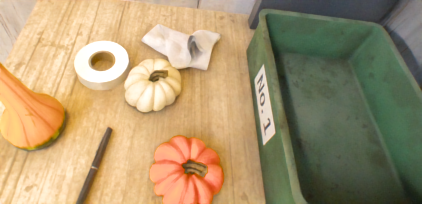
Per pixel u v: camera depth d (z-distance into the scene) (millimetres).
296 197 313
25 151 399
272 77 415
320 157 460
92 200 374
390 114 487
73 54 514
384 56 514
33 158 395
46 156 399
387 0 571
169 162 365
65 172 390
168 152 372
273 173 386
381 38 526
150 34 543
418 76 533
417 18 547
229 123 477
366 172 456
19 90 340
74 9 585
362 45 571
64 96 460
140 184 396
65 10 579
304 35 554
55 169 390
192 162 362
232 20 641
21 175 379
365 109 536
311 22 526
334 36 556
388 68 502
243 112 495
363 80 561
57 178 384
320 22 526
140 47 549
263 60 473
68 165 396
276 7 583
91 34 550
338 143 481
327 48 585
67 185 381
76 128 431
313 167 447
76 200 371
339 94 549
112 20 582
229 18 644
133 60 527
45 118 367
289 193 336
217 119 478
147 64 465
